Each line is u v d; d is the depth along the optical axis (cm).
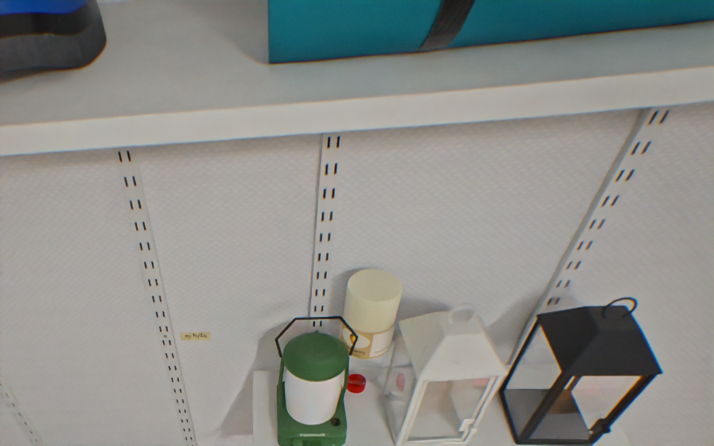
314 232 71.1
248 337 87.7
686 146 60.3
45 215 70.7
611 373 64.0
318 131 32.7
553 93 30.5
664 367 89.1
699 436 104.2
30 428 110.1
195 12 45.6
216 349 90.4
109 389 100.5
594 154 61.3
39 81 38.0
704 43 31.4
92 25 39.1
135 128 33.1
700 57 30.2
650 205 66.1
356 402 85.8
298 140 61.3
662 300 77.8
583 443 76.3
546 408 70.8
